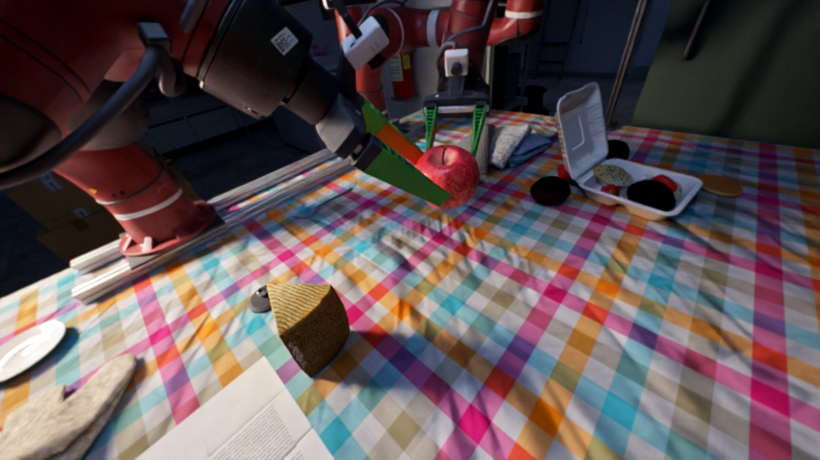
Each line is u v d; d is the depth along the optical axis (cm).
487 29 53.4
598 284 48.6
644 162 77.9
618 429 32.8
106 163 55.9
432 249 60.2
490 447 32.8
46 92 13.5
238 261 64.5
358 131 23.5
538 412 35.0
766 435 30.9
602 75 419.2
